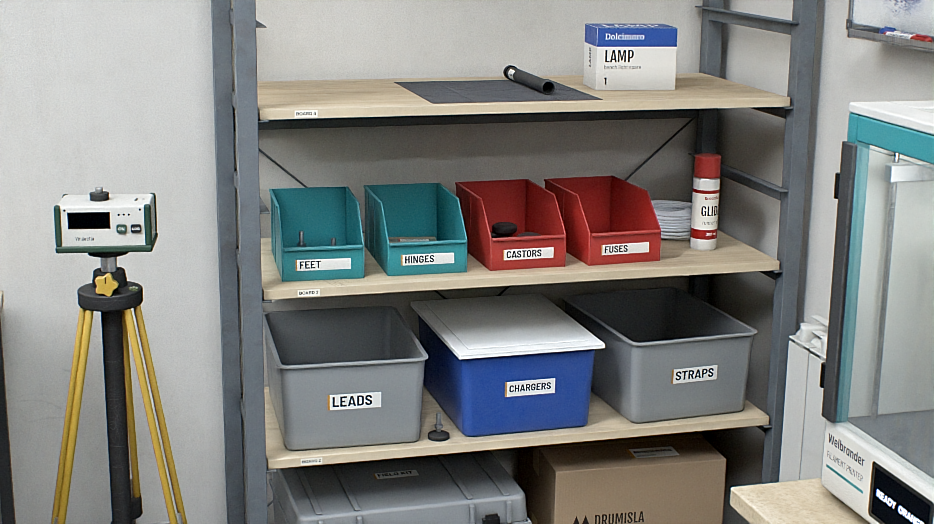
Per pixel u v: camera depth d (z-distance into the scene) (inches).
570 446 116.58
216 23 109.57
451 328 110.78
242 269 98.14
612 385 113.27
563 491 111.87
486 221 105.68
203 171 113.76
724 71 122.62
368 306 117.45
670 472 113.49
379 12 114.48
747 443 122.02
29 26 107.67
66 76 109.25
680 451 115.81
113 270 93.59
